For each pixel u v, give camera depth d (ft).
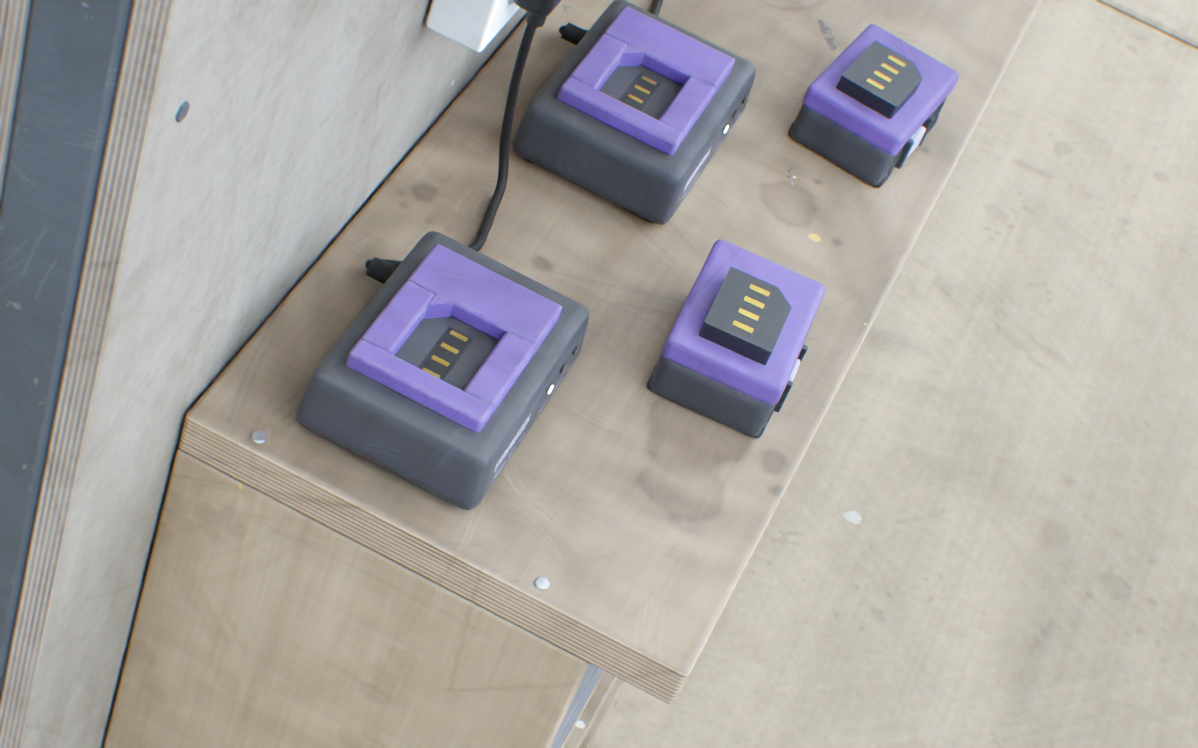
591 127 4.788
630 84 4.920
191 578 4.427
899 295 9.708
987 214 10.258
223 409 4.191
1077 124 10.930
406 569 4.187
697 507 4.349
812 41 5.490
